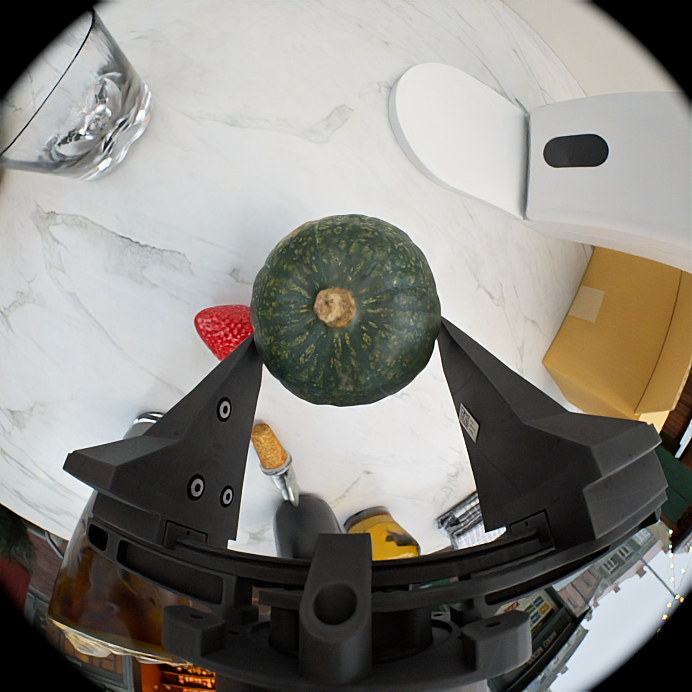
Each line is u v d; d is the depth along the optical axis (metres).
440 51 0.111
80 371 0.130
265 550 0.271
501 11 0.082
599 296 0.229
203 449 0.065
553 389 0.330
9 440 0.106
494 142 0.148
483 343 0.232
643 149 0.052
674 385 0.088
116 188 0.100
